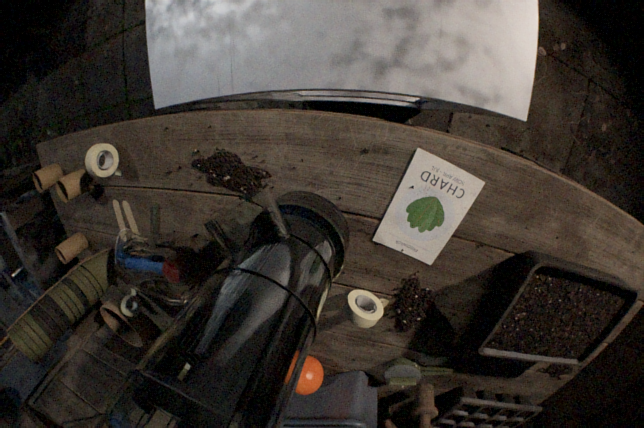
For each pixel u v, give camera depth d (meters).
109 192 0.377
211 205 0.342
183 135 0.282
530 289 0.241
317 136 0.250
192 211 0.357
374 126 0.229
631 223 0.168
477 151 0.211
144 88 0.932
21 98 1.009
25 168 1.147
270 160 0.281
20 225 0.518
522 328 0.279
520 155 0.625
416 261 0.312
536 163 0.538
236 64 0.229
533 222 0.232
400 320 0.379
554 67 0.473
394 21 0.167
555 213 0.214
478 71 0.173
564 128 0.598
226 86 0.249
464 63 0.173
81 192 0.361
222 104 0.939
